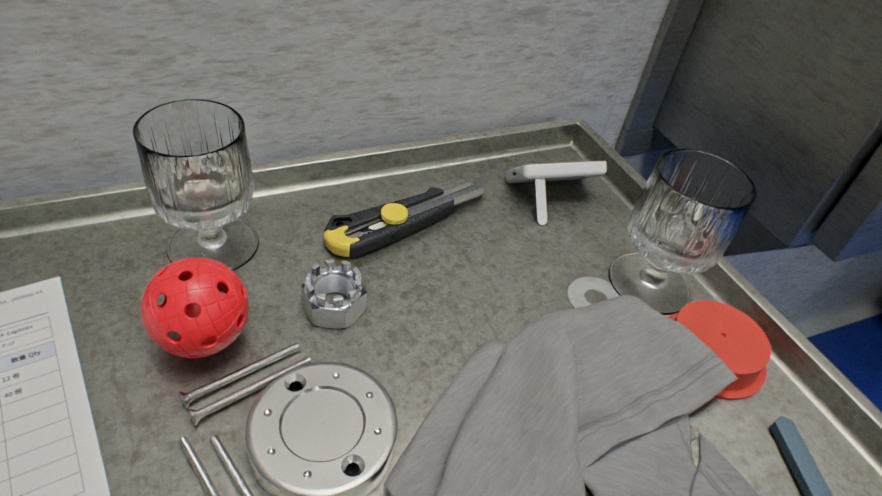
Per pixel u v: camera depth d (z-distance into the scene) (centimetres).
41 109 50.3
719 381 45.6
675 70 73.4
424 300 51.4
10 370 42.5
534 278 54.7
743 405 47.2
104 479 37.8
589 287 54.4
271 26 52.7
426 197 58.8
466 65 63.0
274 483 36.7
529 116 71.1
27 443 38.9
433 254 55.5
